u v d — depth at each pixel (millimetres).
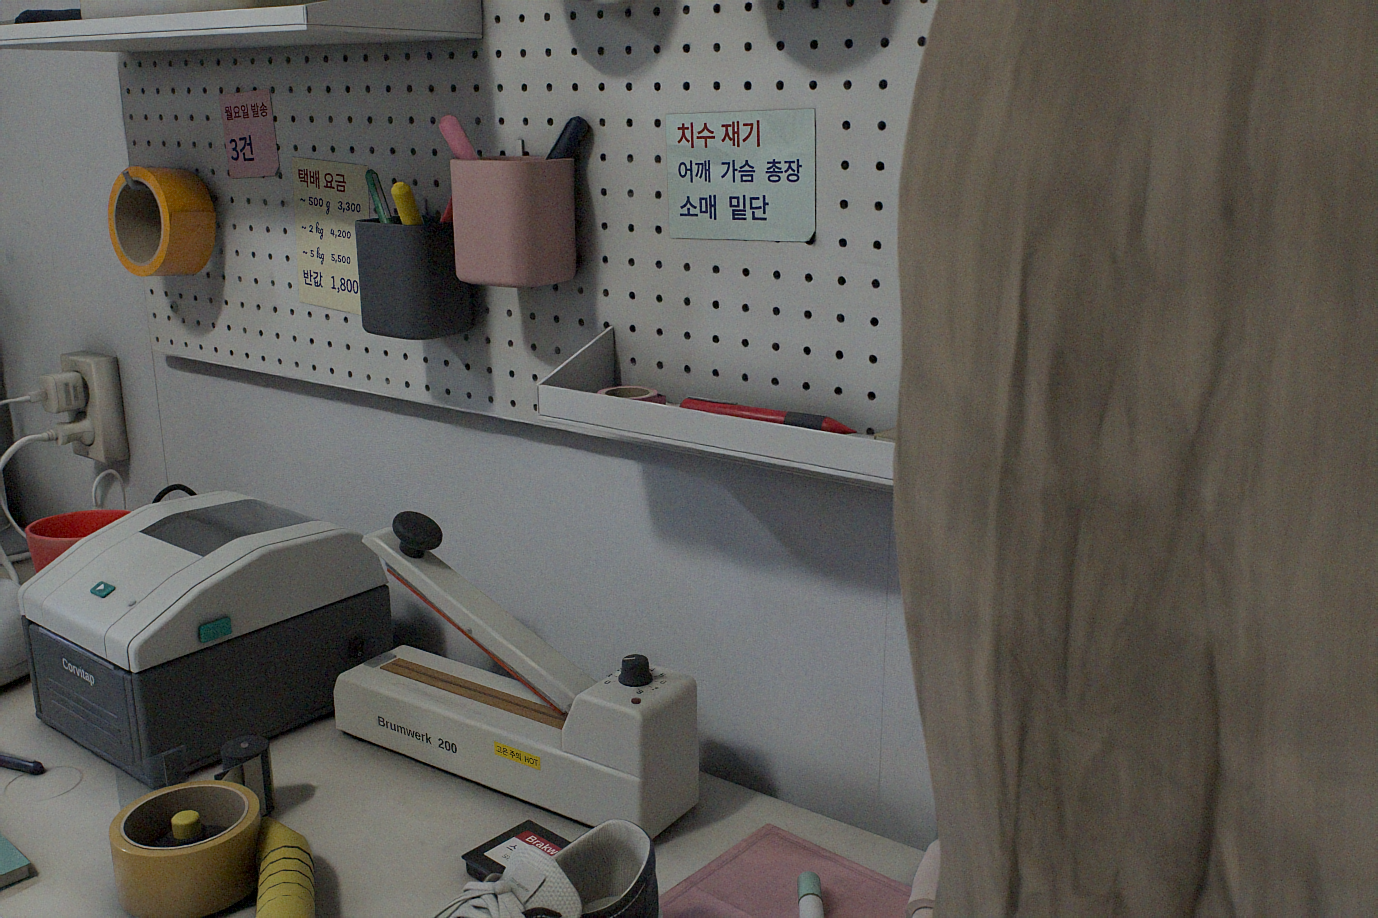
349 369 1160
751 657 986
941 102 389
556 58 942
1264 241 337
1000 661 405
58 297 1465
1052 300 375
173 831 849
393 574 1032
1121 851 407
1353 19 313
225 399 1318
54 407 1392
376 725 1038
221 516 1190
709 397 929
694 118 882
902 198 408
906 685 909
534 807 963
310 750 1048
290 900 782
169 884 813
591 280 969
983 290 388
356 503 1229
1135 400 370
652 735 892
